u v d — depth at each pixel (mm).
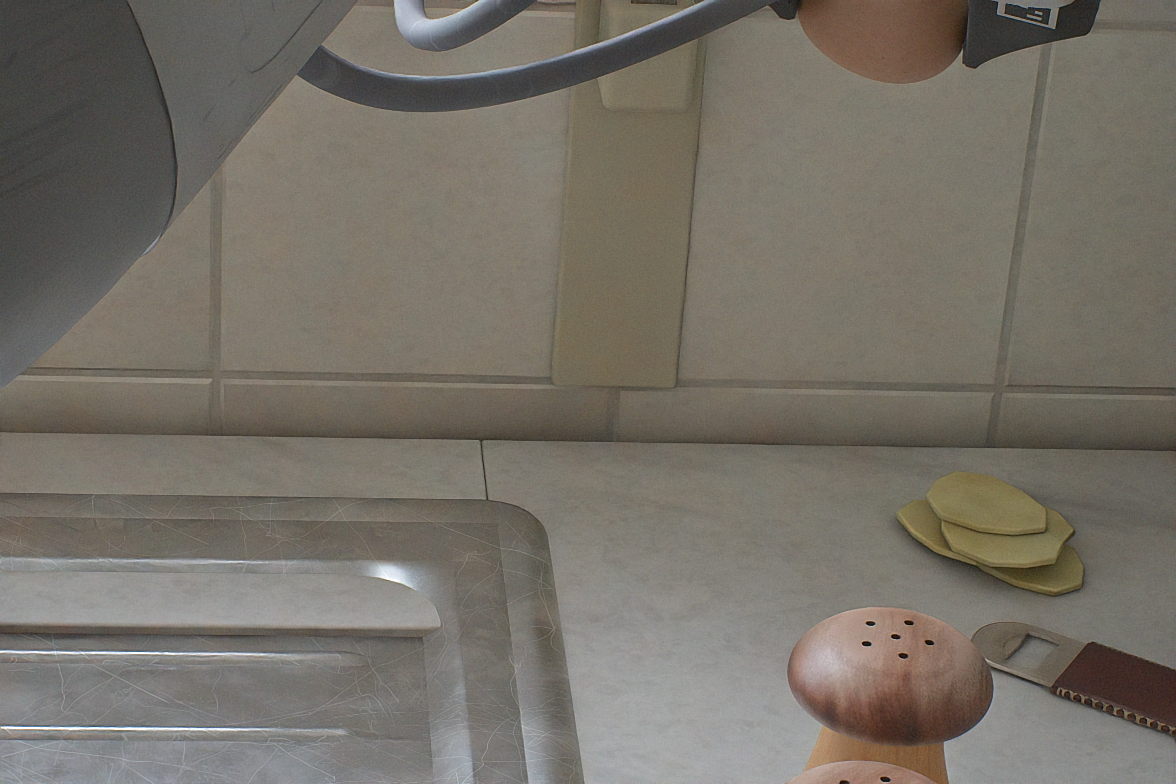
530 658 1013
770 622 1051
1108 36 1110
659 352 1149
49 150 208
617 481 1133
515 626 1032
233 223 1114
